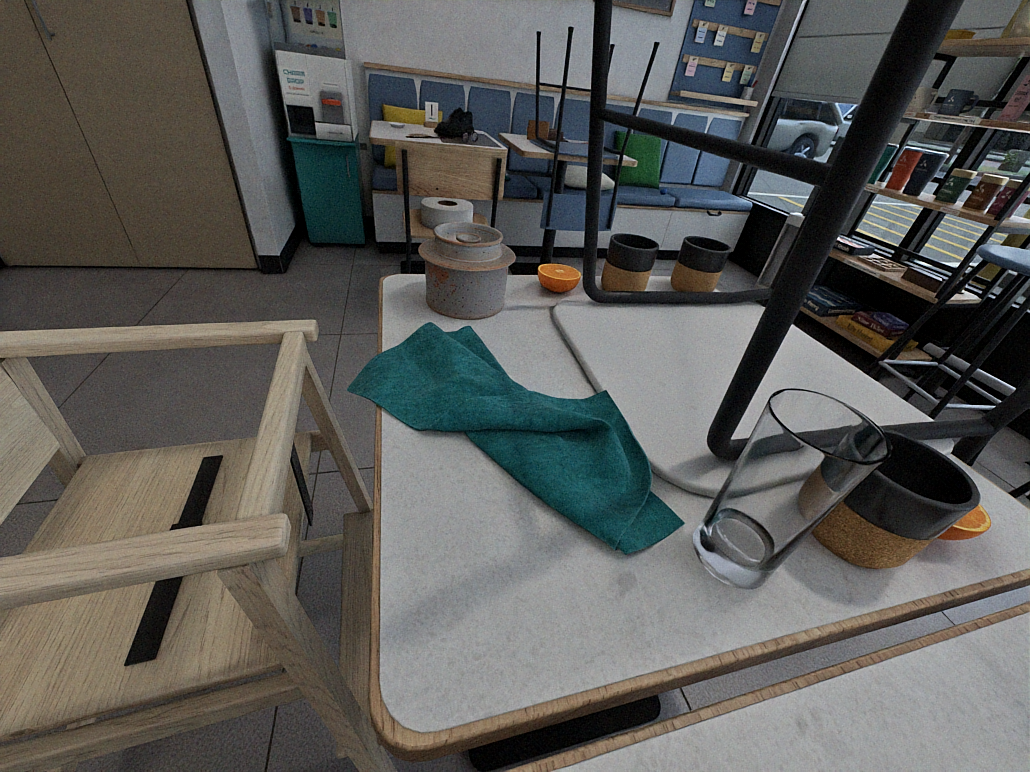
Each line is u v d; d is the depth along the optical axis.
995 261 1.306
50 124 1.755
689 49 2.790
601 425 0.380
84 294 1.899
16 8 1.549
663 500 0.360
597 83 0.476
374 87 2.472
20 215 1.909
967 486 0.296
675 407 0.450
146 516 0.540
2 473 0.469
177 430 1.320
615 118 0.452
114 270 2.110
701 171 3.235
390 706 0.225
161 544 0.305
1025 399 0.422
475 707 0.229
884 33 2.238
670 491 0.369
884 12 2.235
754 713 0.241
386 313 0.568
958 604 0.332
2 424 0.474
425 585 0.279
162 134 1.858
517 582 0.288
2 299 1.794
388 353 0.488
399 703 0.227
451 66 2.554
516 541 0.313
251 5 2.011
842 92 2.462
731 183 3.305
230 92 1.803
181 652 0.427
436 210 1.727
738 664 0.270
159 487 0.576
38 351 0.481
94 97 1.738
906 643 0.285
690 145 0.339
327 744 0.765
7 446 0.478
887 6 2.220
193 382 1.508
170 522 0.537
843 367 0.565
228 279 2.170
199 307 1.919
